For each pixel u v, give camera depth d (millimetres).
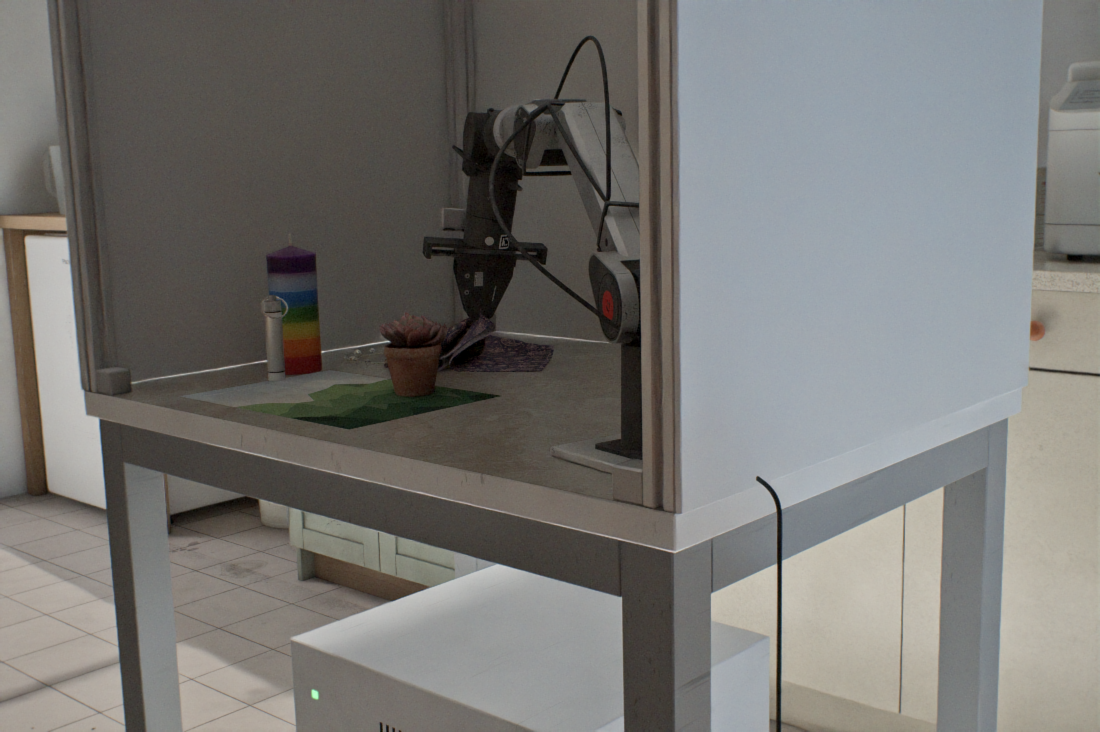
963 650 1391
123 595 1498
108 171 1470
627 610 968
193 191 1555
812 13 972
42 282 3816
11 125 3996
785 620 2238
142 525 1479
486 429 1209
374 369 1571
